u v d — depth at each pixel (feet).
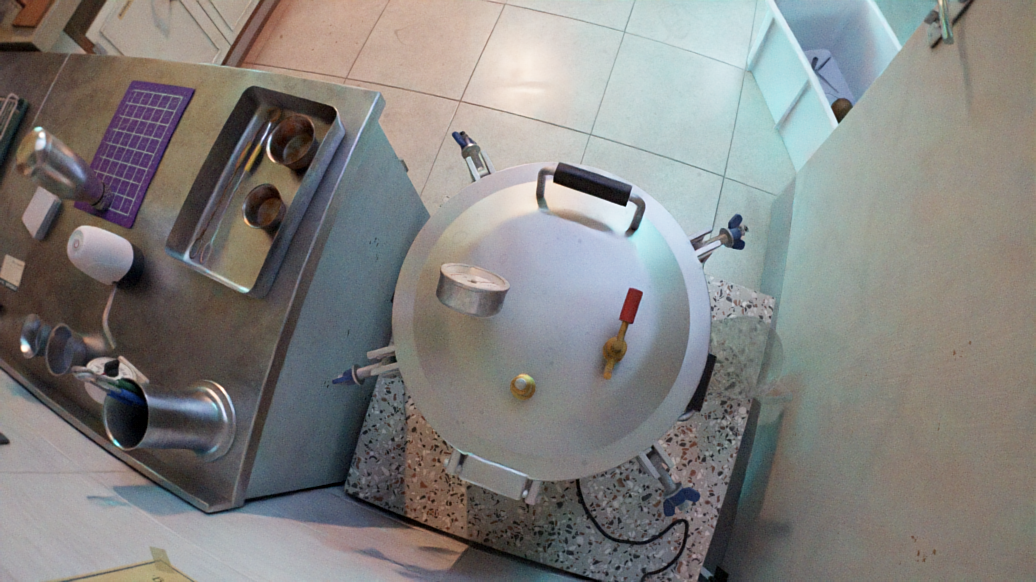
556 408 1.963
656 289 2.044
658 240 2.128
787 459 3.475
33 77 2.607
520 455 2.005
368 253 2.999
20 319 2.273
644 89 5.536
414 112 5.516
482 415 1.996
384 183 2.913
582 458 2.001
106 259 2.024
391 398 3.367
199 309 2.267
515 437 1.991
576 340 1.991
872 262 2.895
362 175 2.624
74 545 1.110
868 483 2.370
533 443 1.990
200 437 1.992
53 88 2.567
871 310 2.799
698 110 5.490
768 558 3.261
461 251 2.079
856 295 3.032
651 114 5.481
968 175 1.992
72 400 2.190
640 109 5.492
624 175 5.359
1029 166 1.542
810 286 3.831
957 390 1.849
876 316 2.725
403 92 5.564
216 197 2.361
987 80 1.841
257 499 2.464
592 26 5.693
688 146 5.414
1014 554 1.244
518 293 2.022
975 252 1.885
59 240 2.353
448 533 3.352
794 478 3.272
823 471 2.900
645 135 5.437
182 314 2.264
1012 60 1.635
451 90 5.557
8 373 2.059
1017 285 1.571
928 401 2.047
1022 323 1.510
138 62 2.552
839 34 5.317
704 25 5.700
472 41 5.672
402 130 5.479
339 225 2.555
